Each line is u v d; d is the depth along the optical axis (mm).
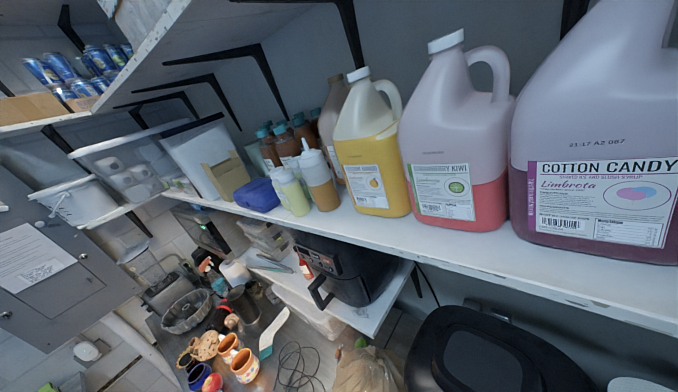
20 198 1340
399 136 411
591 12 273
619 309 283
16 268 1352
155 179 1548
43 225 1383
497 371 609
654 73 251
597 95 258
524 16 490
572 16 455
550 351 652
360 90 457
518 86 542
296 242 853
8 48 1379
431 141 370
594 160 276
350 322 820
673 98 237
